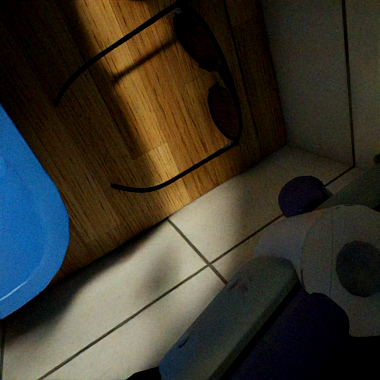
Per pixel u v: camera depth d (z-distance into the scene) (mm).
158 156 339
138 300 284
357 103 294
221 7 313
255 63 353
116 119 305
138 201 347
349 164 342
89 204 323
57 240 175
